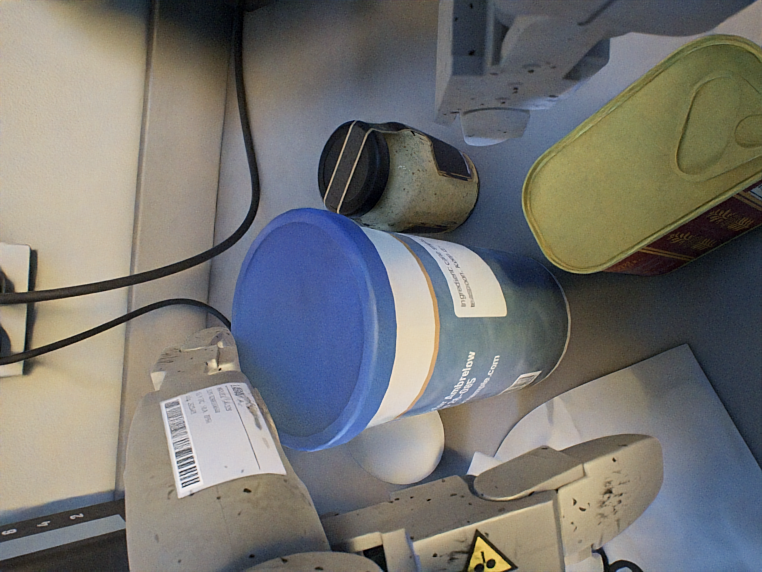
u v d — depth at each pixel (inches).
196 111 23.13
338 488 18.07
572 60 3.25
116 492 23.04
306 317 8.96
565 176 9.35
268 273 9.78
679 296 10.92
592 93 12.31
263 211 21.68
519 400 13.42
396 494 5.48
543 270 12.57
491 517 4.86
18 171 19.55
